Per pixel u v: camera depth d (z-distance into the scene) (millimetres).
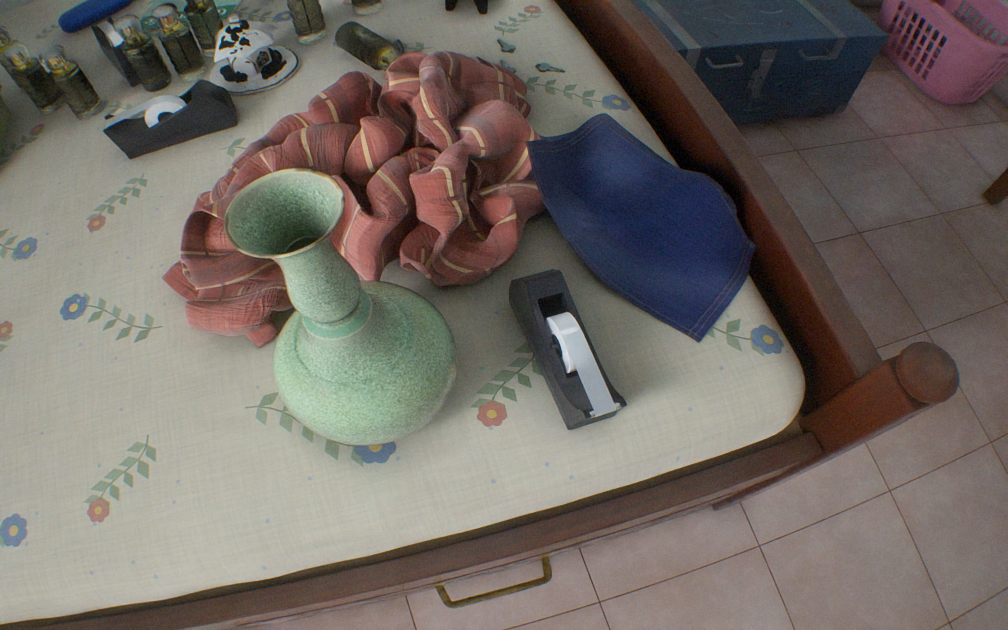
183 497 551
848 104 1563
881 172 1430
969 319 1212
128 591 529
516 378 606
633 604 958
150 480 563
